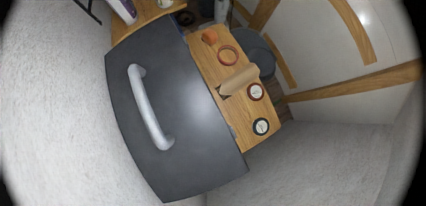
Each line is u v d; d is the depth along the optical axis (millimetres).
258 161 552
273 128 409
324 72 373
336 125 319
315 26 293
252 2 577
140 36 230
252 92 396
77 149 93
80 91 141
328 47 284
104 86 235
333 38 231
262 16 542
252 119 412
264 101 418
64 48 87
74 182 53
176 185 201
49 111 50
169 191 199
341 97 301
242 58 433
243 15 746
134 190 172
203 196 485
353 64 175
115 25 325
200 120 213
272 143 644
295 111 753
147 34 231
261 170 463
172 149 208
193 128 212
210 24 842
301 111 680
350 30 116
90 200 61
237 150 209
